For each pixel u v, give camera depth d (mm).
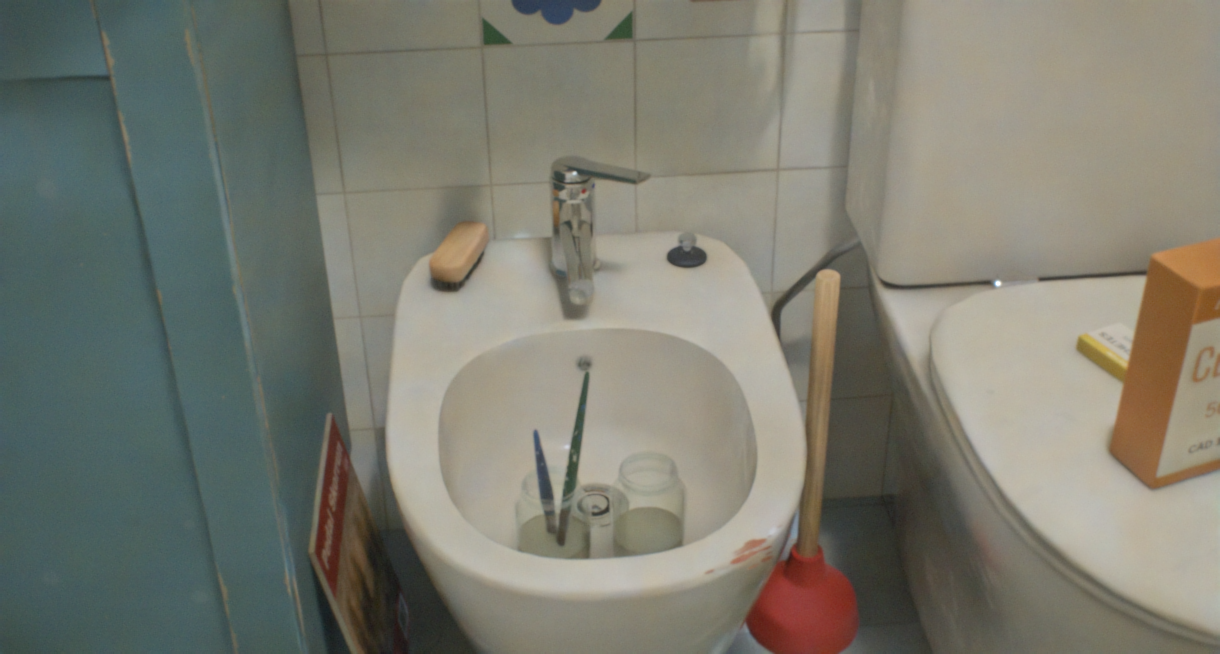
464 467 1314
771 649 1524
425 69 1398
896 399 1492
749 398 1255
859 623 1561
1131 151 1302
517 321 1360
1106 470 1048
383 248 1499
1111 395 1126
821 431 1416
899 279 1353
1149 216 1341
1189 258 966
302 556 1228
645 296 1396
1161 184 1323
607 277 1428
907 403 1352
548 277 1429
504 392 1358
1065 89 1262
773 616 1513
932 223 1322
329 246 1492
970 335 1209
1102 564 975
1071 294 1258
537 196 1484
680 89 1435
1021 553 1068
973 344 1197
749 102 1450
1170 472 1022
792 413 1230
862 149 1397
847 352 1627
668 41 1406
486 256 1467
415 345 1327
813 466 1439
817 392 1391
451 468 1273
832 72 1441
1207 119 1291
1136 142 1297
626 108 1440
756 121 1462
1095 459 1060
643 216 1508
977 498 1121
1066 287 1271
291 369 1229
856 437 1694
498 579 1060
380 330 1552
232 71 1041
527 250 1476
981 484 1096
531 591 1051
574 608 1055
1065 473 1048
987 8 1214
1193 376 977
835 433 1688
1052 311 1234
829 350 1365
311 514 1294
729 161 1483
